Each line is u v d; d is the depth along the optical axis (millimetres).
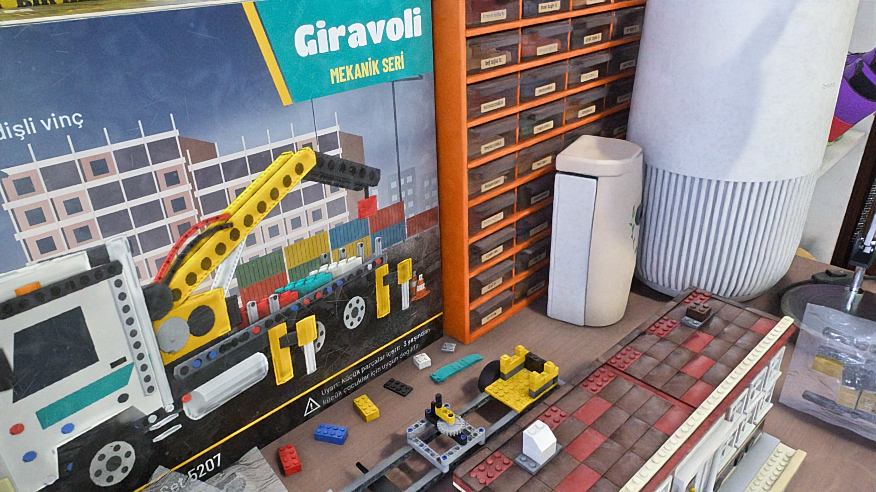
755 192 718
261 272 555
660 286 835
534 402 625
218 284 527
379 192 629
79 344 458
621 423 436
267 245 551
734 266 770
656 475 396
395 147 625
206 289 520
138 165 449
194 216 492
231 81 479
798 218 763
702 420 432
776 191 720
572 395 464
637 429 430
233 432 589
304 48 516
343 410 669
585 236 737
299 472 593
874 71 1167
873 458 582
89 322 459
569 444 420
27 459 457
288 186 547
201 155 481
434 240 715
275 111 515
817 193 1374
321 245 596
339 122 566
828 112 703
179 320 511
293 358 615
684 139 724
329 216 592
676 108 720
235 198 513
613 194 703
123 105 429
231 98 484
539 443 397
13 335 424
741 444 550
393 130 616
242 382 579
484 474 399
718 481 532
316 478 585
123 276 466
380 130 604
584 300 776
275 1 485
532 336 780
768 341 506
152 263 479
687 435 418
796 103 673
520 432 431
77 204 427
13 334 424
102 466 502
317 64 530
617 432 428
